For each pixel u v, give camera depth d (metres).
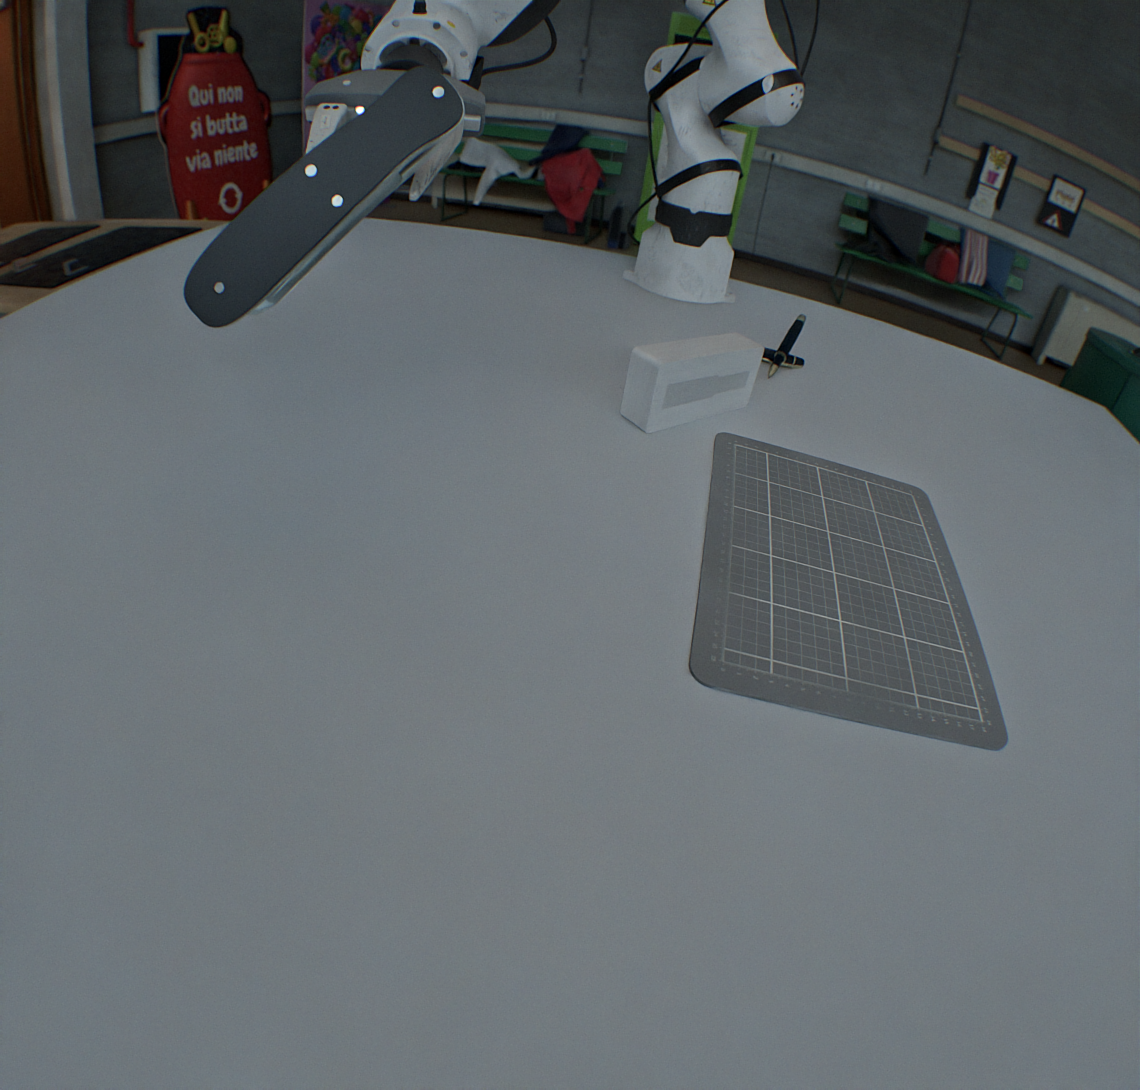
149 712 0.262
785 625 0.367
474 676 0.315
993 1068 0.164
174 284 0.750
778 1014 0.194
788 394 0.653
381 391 0.541
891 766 0.294
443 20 0.348
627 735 0.298
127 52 2.789
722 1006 0.197
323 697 0.290
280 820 0.236
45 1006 0.143
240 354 0.579
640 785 0.276
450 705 0.298
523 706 0.304
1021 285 3.914
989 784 0.286
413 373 0.576
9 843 0.189
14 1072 0.116
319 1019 0.175
